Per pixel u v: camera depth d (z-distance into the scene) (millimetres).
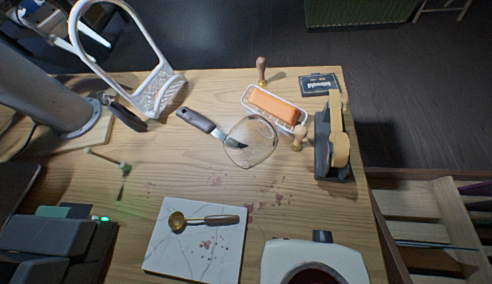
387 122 1367
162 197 384
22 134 506
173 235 338
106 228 338
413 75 1537
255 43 1936
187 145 435
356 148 389
